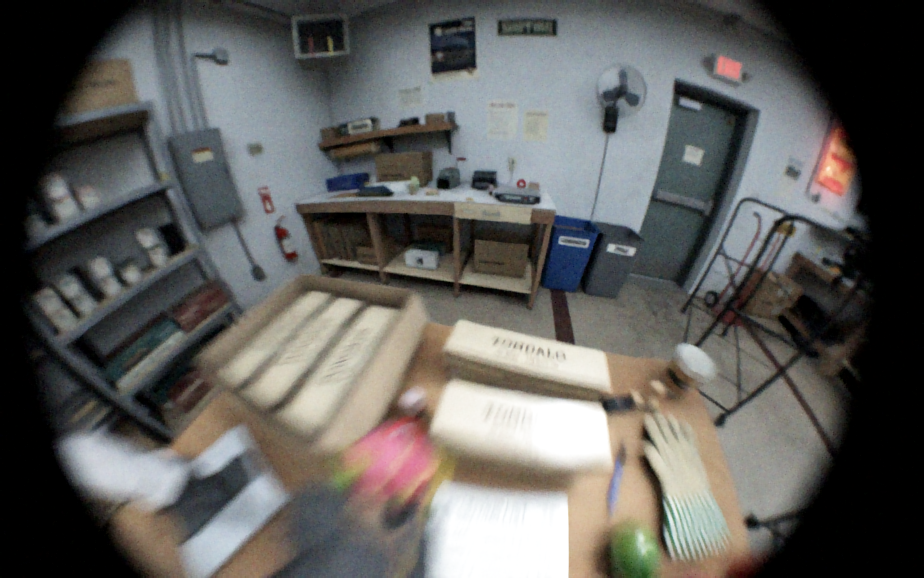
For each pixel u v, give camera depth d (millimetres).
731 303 657
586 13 905
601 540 180
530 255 2254
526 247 1711
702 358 318
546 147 1671
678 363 331
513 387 400
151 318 819
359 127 1831
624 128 1343
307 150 1874
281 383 319
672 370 346
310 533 79
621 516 200
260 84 1167
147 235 619
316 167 2047
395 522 231
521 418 270
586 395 332
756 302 1259
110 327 558
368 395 300
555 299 1914
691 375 298
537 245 2221
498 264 1883
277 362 356
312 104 1731
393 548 81
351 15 1213
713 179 1339
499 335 422
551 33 1097
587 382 318
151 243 646
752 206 1103
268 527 191
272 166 1565
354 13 1192
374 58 1554
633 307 1751
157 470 103
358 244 2153
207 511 163
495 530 221
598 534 188
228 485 215
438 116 1613
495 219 1410
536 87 1406
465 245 2492
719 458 210
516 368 357
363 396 290
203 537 134
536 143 1680
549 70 1290
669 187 1598
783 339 436
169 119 676
